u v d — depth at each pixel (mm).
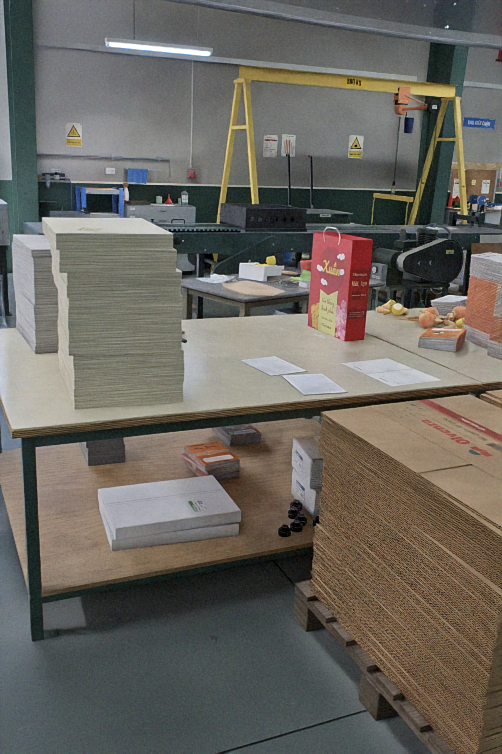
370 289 4971
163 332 2421
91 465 3412
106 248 2295
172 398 2505
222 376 2831
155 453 3585
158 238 2339
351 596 2318
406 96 9823
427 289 8182
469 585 1778
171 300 2408
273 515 3017
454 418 2372
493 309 3356
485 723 1783
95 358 2379
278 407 2557
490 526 1695
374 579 2187
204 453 3386
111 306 2349
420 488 1941
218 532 2812
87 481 3252
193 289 4515
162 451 3612
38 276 2941
